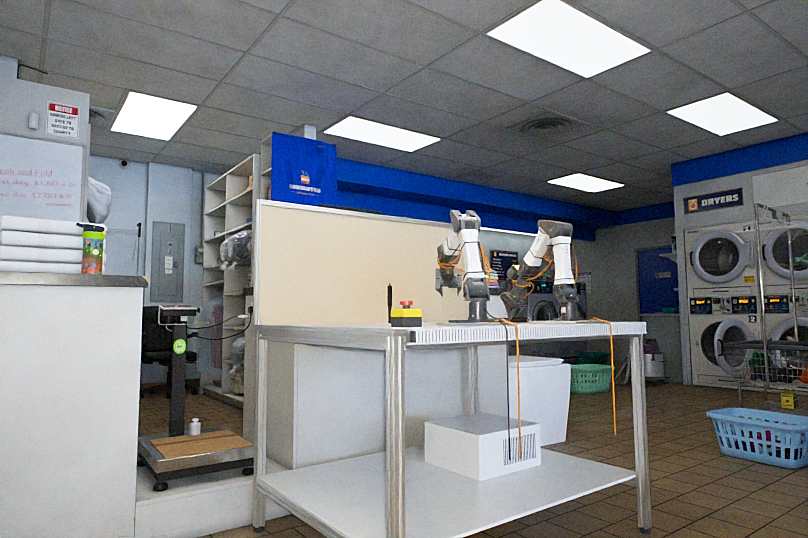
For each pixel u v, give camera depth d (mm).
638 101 4891
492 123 5435
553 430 3697
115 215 6495
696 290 6640
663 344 6992
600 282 10345
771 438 3130
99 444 1999
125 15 3440
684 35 3741
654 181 7877
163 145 6051
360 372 2706
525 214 8912
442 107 5005
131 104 4863
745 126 5562
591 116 5263
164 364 6053
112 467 2018
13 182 3672
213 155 6440
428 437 2424
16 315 1879
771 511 2415
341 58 4037
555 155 6548
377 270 2744
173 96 4709
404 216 7717
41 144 3786
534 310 8639
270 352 2730
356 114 5163
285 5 3343
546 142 6049
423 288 2917
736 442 3439
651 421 4447
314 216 2549
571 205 9349
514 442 2287
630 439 3817
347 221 2657
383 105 4947
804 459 3113
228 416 4815
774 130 5709
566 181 7813
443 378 3029
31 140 3752
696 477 2923
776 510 2427
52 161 3818
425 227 2959
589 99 4845
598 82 4490
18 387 1866
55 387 1931
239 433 4111
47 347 1925
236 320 5697
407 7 3375
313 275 2522
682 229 6821
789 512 2402
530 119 5312
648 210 9624
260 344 2291
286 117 5227
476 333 1630
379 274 2749
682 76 4389
